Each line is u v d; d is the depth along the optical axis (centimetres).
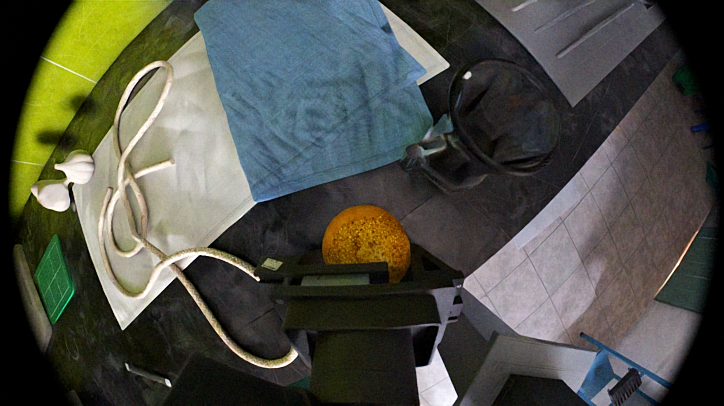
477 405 18.3
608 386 72.8
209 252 19.7
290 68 20.6
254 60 20.9
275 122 20.3
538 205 18.7
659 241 88.1
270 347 19.7
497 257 97.0
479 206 19.1
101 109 23.4
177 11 23.2
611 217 92.5
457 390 24.9
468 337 29.3
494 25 19.8
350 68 20.2
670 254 86.6
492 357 18.6
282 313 12.3
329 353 9.2
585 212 94.2
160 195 21.3
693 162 87.2
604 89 18.6
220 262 20.5
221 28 20.5
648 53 18.1
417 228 19.4
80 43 17.9
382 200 19.7
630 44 18.1
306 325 10.0
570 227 94.6
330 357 8.9
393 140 19.7
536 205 18.7
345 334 9.8
